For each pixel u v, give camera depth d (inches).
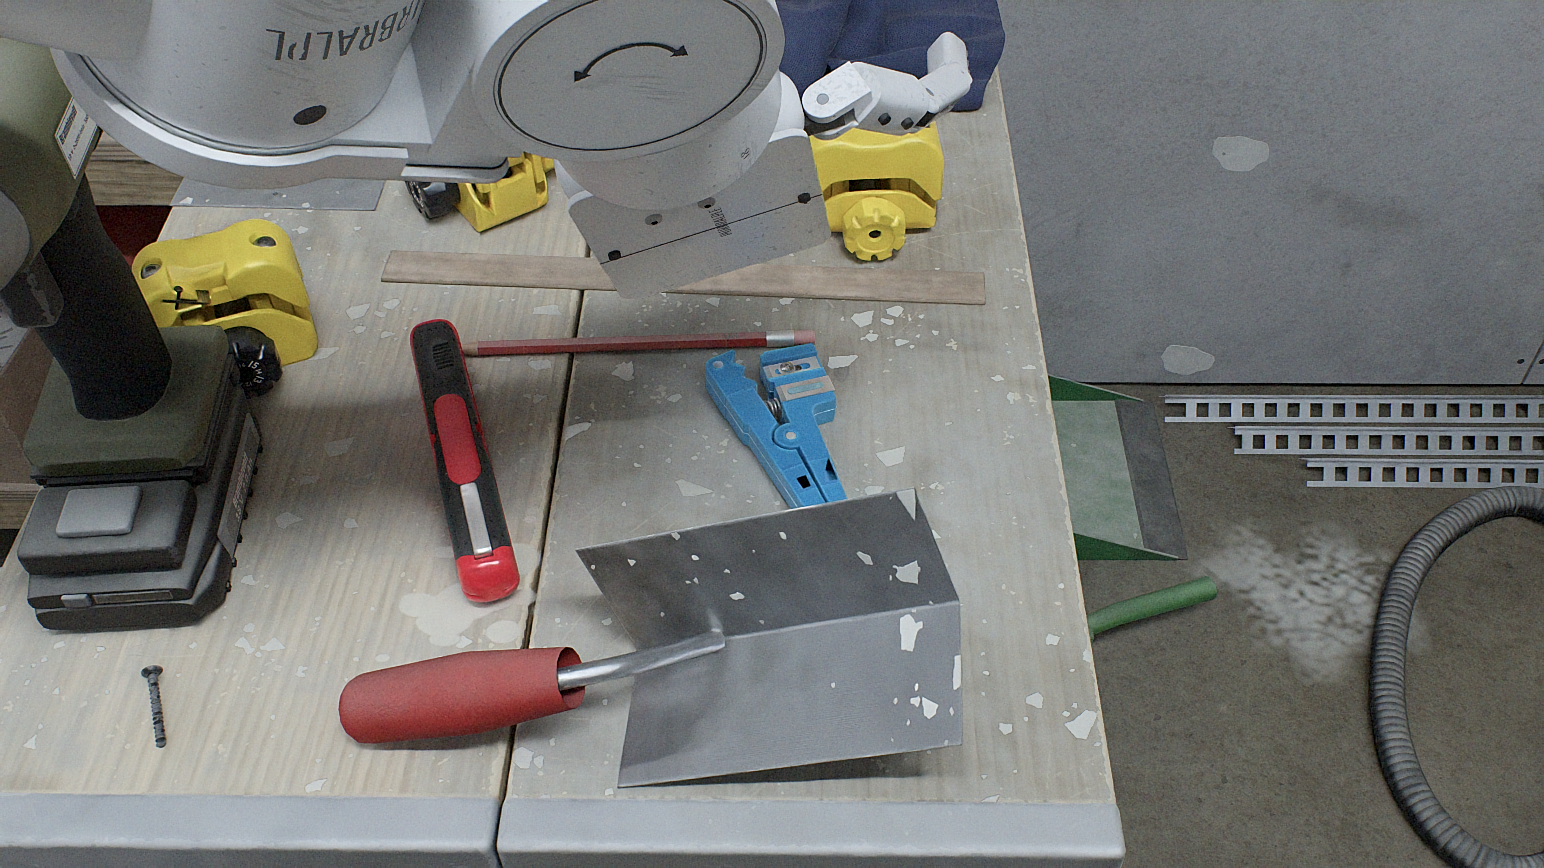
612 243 18.60
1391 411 64.81
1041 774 20.78
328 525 24.06
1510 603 58.08
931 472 24.72
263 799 20.62
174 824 20.36
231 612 22.88
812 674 20.75
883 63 31.78
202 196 30.04
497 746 21.20
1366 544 60.19
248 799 20.62
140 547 21.50
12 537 61.21
